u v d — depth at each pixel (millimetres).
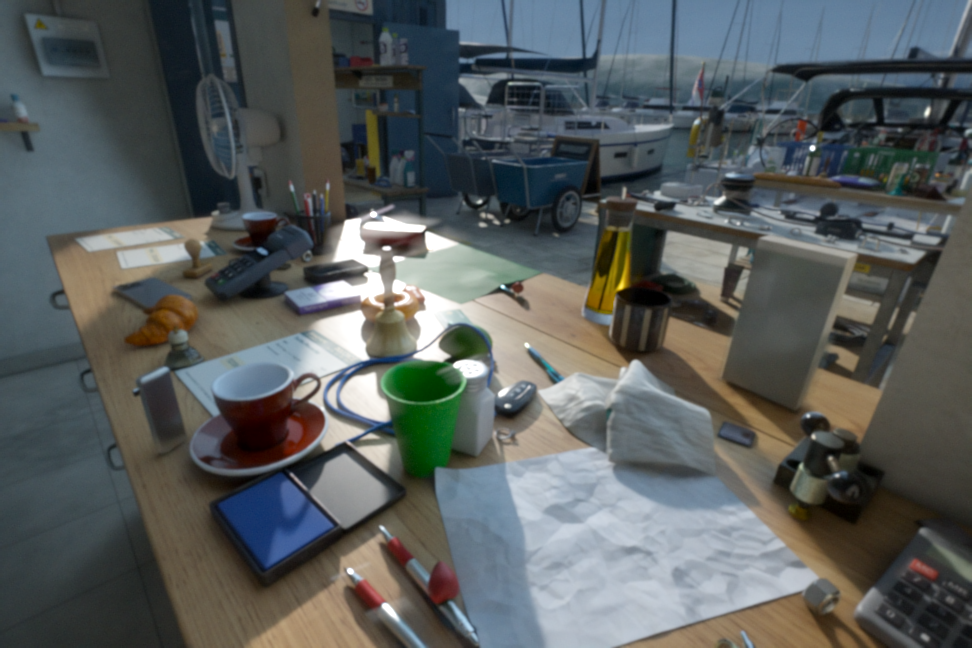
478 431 531
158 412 514
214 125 1251
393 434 573
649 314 752
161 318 748
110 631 1247
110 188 2352
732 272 2364
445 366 521
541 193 4953
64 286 963
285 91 1368
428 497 488
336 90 8010
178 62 2250
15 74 2025
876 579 420
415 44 5950
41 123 2123
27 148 2116
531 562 423
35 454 1831
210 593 387
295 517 441
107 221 2386
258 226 1184
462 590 396
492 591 396
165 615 1290
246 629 362
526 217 5769
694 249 4836
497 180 5098
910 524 478
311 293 929
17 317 2278
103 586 1358
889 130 9873
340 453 539
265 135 1379
